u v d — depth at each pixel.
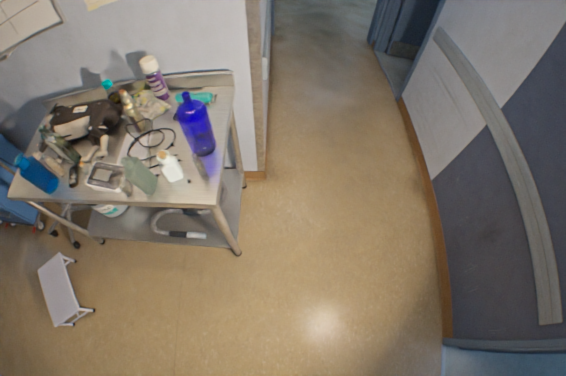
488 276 0.958
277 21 2.745
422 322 1.304
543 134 0.601
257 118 1.195
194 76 0.911
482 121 1.015
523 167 0.734
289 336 1.333
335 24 2.723
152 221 1.406
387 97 2.102
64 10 0.568
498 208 0.929
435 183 1.549
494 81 0.859
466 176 1.202
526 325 0.624
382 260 1.492
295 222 1.621
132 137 0.871
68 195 0.779
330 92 2.119
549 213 0.592
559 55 0.402
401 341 1.269
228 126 0.881
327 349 1.289
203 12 0.682
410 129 1.880
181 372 1.247
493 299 0.887
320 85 2.161
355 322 1.345
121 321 1.370
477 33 0.880
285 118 1.988
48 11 0.537
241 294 1.444
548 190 0.599
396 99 2.075
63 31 0.651
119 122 0.912
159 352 1.296
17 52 0.664
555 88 0.479
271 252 1.545
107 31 0.703
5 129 1.144
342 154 1.829
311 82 2.179
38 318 1.338
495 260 0.922
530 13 0.465
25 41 0.629
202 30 0.751
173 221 1.439
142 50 0.811
